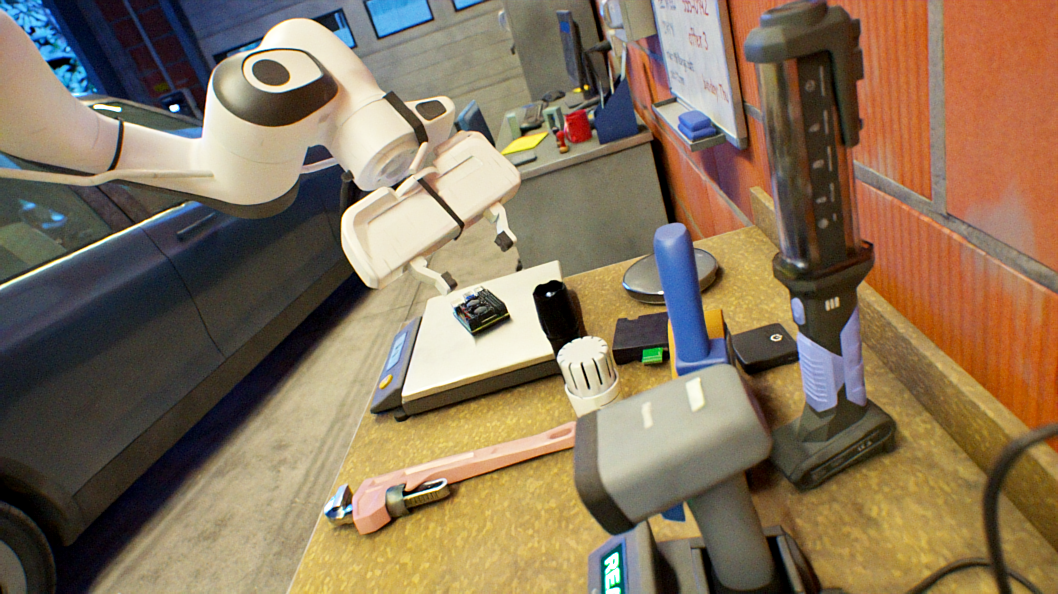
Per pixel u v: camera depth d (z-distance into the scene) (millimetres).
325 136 612
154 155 587
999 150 400
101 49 5879
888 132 542
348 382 2760
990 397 426
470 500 584
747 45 368
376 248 580
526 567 495
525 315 792
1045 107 352
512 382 716
